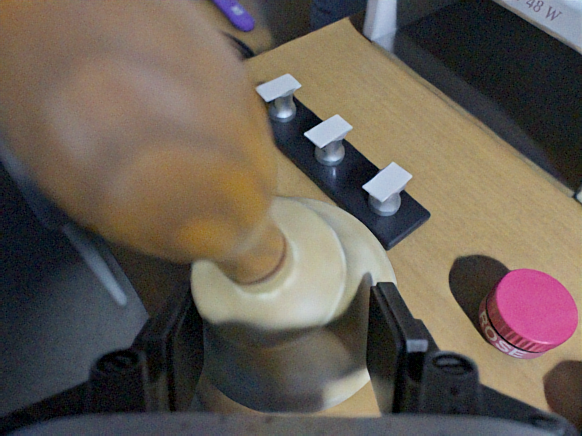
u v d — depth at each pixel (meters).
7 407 1.009
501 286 0.202
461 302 0.224
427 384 0.097
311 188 0.261
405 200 0.249
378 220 0.241
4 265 1.204
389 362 0.119
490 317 0.204
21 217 1.289
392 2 0.314
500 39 0.335
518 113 0.291
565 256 0.239
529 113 0.292
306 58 0.325
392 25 0.333
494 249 0.241
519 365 0.207
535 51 0.328
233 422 0.075
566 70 0.317
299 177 0.265
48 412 0.095
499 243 0.243
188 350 0.129
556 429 0.089
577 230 0.249
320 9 0.448
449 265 0.235
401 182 0.227
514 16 0.352
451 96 0.299
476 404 0.091
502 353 0.210
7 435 0.088
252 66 0.319
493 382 0.203
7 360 1.067
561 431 0.089
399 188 0.227
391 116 0.294
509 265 0.236
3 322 1.118
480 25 0.344
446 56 0.322
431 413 0.088
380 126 0.289
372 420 0.076
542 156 0.271
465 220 0.251
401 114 0.296
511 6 0.234
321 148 0.256
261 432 0.072
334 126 0.247
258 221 0.063
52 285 1.175
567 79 0.311
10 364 1.062
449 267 0.234
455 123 0.292
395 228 0.238
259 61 0.322
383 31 0.331
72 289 1.170
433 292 0.226
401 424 0.075
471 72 0.313
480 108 0.293
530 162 0.270
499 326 0.199
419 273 0.232
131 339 1.101
